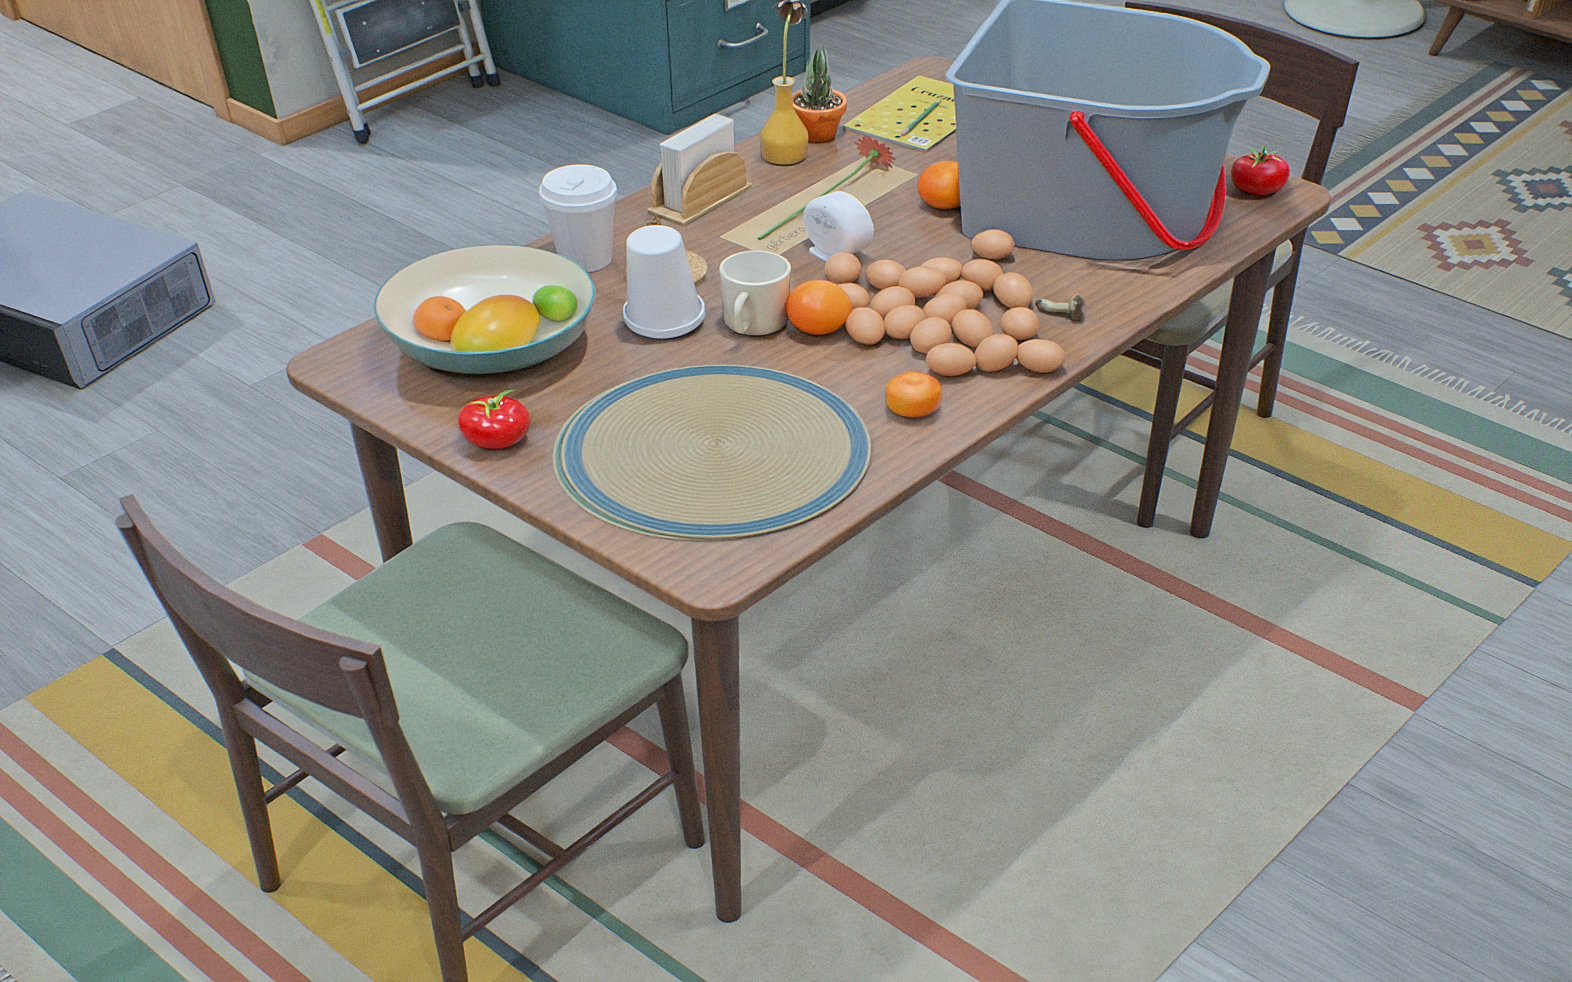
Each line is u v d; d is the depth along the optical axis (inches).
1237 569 113.19
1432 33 174.92
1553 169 153.24
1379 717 103.11
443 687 82.05
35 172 154.71
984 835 96.54
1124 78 94.64
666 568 72.83
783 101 96.66
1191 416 113.87
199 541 116.21
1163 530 116.20
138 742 102.26
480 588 87.29
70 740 102.42
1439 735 102.18
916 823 97.22
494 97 165.10
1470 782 99.40
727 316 85.70
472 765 78.32
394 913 92.78
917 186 94.41
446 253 86.60
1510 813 97.64
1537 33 163.35
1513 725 102.74
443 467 78.54
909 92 105.34
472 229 146.62
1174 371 107.09
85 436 125.10
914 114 103.16
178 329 135.48
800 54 166.71
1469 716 103.32
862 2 181.10
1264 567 113.32
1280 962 90.18
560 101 164.38
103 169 155.02
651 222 94.25
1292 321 135.37
